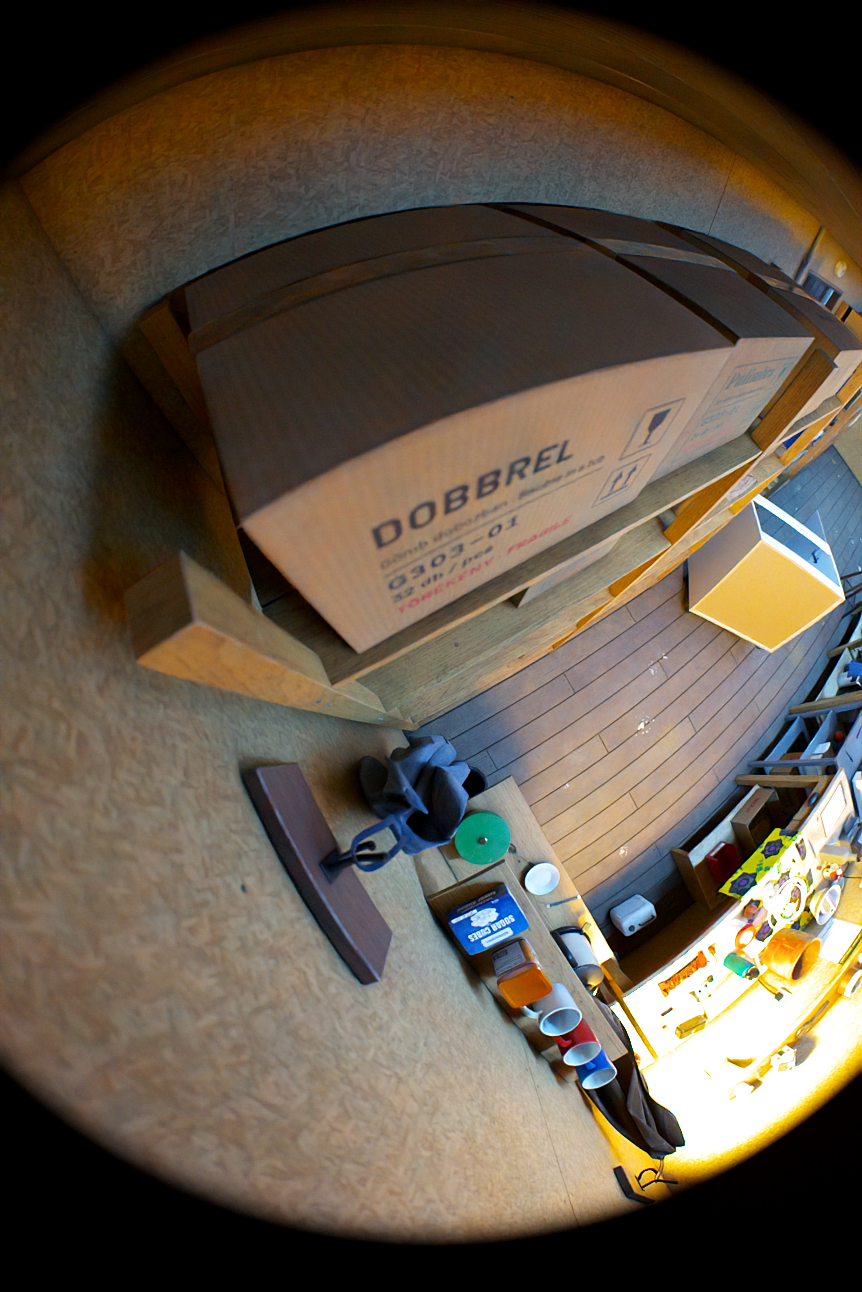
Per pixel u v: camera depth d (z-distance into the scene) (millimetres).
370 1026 180
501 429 183
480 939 488
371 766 656
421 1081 153
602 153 251
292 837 267
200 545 436
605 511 413
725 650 2077
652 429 270
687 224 403
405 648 392
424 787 488
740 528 1585
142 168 109
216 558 480
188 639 158
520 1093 225
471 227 258
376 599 294
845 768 1047
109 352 277
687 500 821
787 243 404
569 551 420
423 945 403
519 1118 165
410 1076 152
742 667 2034
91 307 227
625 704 2012
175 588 157
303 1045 117
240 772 284
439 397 161
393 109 162
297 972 172
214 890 165
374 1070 135
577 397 186
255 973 141
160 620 152
